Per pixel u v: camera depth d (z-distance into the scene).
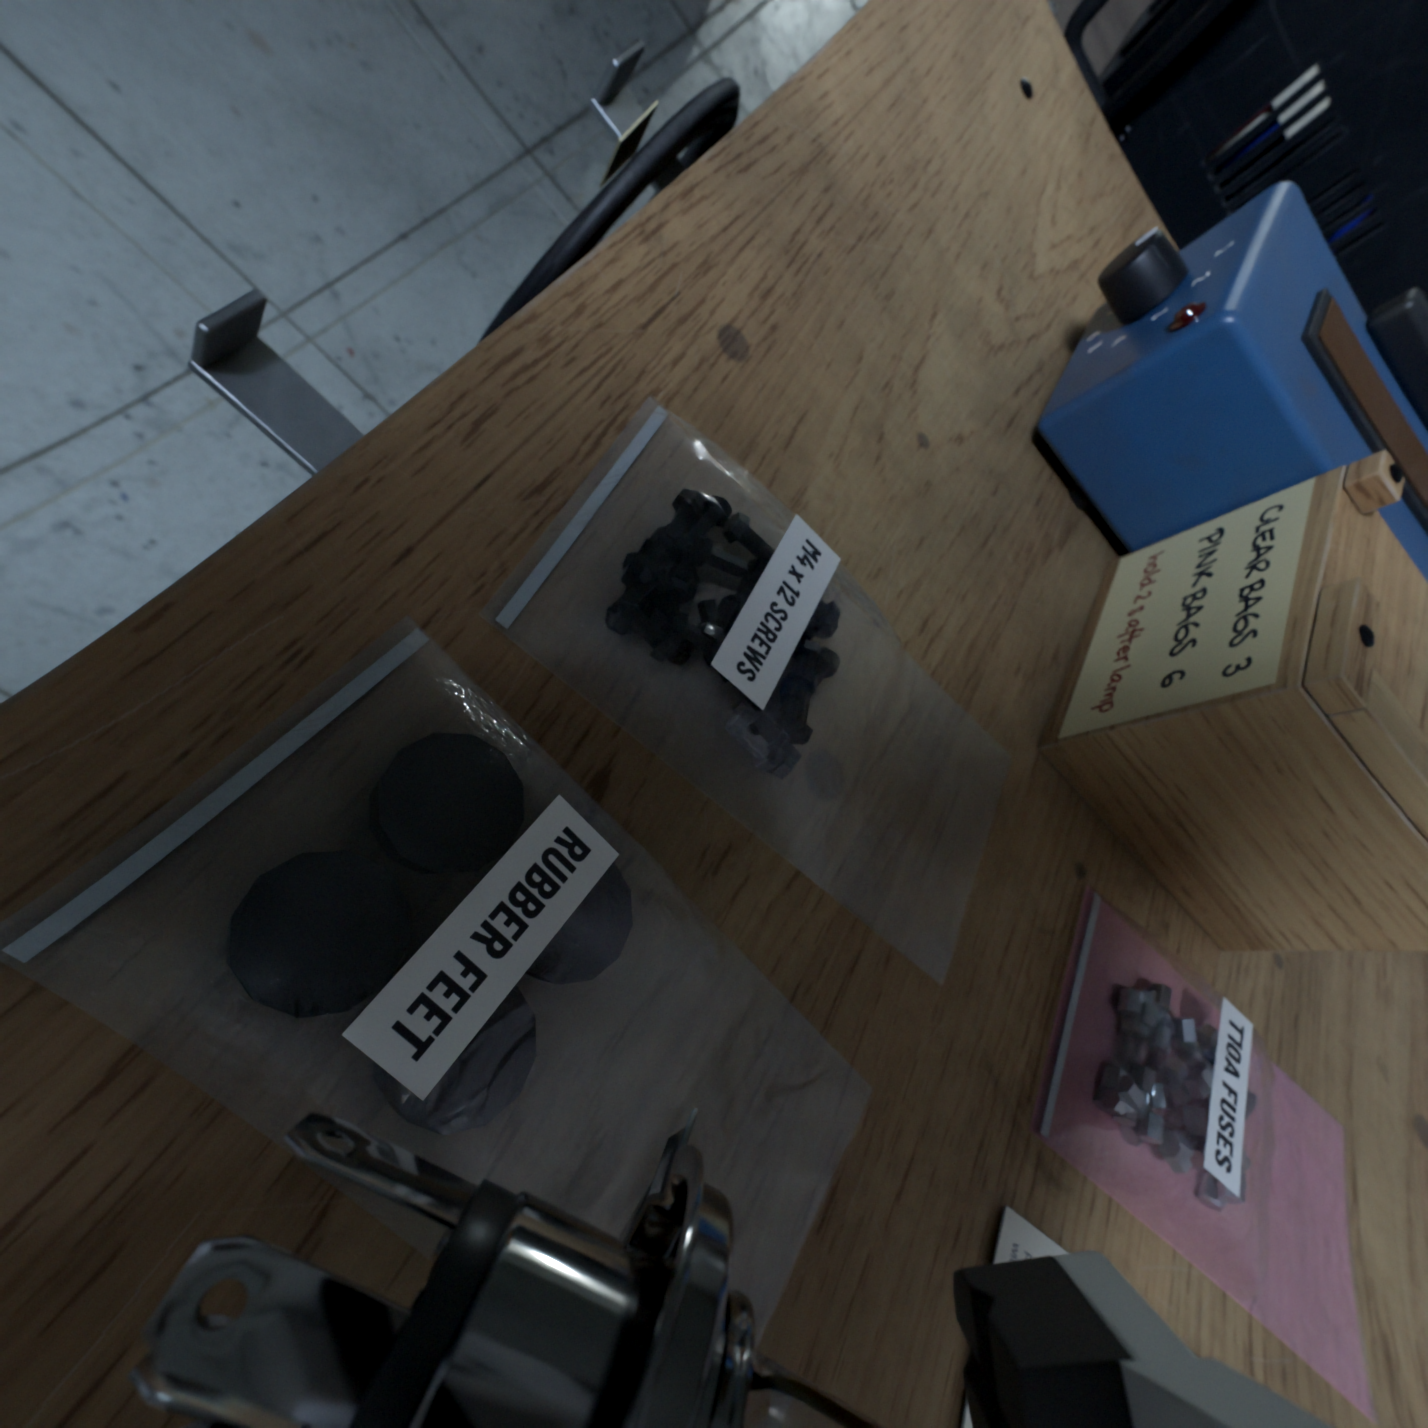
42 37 1.015
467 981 0.151
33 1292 0.135
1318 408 0.298
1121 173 0.433
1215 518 0.320
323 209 1.131
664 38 1.563
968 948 0.258
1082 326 0.382
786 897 0.223
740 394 0.254
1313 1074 0.351
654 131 0.407
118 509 0.927
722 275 0.260
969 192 0.351
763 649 0.207
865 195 0.310
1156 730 0.269
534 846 0.163
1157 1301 0.269
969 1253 0.232
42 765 0.145
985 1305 0.086
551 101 1.386
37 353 0.927
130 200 1.011
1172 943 0.318
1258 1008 0.341
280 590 0.170
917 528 0.288
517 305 0.383
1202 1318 0.278
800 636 0.215
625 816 0.201
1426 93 0.506
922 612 0.280
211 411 0.999
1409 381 0.341
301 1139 0.082
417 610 0.184
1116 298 0.324
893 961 0.239
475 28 1.332
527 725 0.192
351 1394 0.075
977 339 0.332
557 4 1.435
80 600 0.891
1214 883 0.309
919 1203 0.226
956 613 0.290
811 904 0.227
